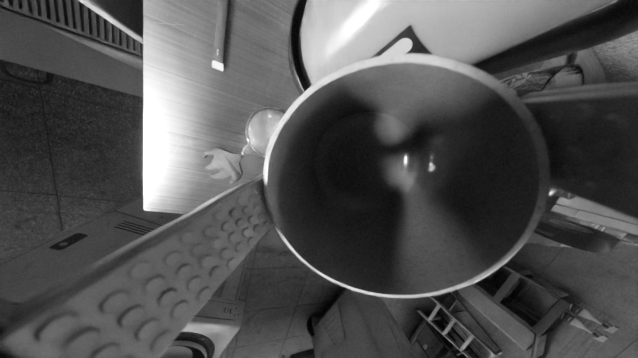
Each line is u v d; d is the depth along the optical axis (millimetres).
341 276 58
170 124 184
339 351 1344
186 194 214
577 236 450
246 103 199
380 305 1627
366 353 1185
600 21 94
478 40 71
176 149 194
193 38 166
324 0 107
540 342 1848
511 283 1847
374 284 55
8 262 314
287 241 58
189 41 166
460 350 2092
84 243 407
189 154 200
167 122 183
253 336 1649
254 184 56
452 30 70
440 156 71
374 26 87
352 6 89
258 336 1672
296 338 1883
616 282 1534
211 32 169
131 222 523
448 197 64
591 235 445
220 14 162
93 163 834
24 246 864
